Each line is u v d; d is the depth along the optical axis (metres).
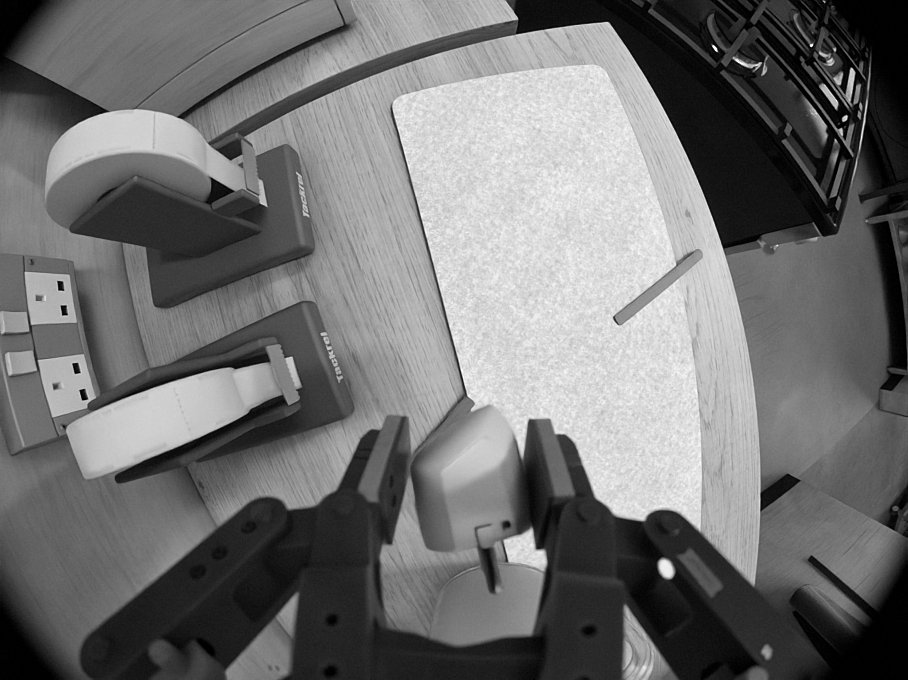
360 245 0.285
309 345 0.262
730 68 0.289
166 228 0.184
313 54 0.276
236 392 0.168
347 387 0.293
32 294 0.154
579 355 0.277
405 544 0.299
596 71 0.260
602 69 0.259
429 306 0.285
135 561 0.197
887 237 1.014
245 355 0.197
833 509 0.776
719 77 0.275
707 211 0.267
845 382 1.095
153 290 0.267
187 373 0.163
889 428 1.074
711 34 0.283
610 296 0.273
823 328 1.094
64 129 0.211
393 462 0.090
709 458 0.280
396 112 0.272
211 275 0.263
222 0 0.172
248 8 0.193
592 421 0.279
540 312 0.277
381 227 0.284
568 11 0.351
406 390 0.290
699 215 0.268
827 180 0.288
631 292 0.272
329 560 0.058
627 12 0.289
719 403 0.276
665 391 0.274
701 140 0.385
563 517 0.068
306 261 0.288
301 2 0.212
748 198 0.392
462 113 0.270
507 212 0.273
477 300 0.279
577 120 0.265
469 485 0.093
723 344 0.273
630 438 0.278
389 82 0.275
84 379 0.191
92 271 0.253
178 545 0.252
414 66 0.273
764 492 1.142
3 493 0.107
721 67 0.261
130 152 0.114
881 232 1.018
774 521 0.960
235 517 0.065
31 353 0.144
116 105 0.207
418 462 0.100
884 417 1.076
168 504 0.265
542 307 0.276
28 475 0.134
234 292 0.293
